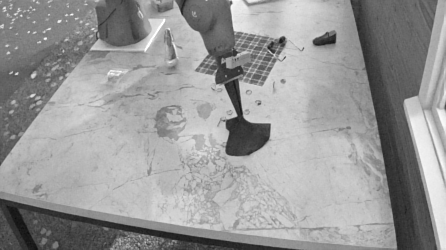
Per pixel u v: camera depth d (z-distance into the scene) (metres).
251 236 0.954
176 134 1.257
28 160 1.207
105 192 1.086
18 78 3.429
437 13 0.910
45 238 2.055
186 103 1.380
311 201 1.013
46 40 3.989
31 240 1.305
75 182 1.122
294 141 1.193
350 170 1.084
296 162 1.125
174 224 0.992
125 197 1.068
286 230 0.951
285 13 1.889
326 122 1.249
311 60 1.542
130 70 1.580
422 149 0.923
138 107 1.383
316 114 1.284
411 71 1.202
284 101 1.349
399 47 1.369
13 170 1.175
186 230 0.994
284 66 1.520
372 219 0.950
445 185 0.811
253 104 1.348
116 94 1.456
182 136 1.247
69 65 3.516
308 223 0.961
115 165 1.167
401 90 1.322
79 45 3.811
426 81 0.994
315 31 1.729
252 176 1.097
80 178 1.133
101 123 1.328
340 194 1.022
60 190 1.100
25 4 4.969
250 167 1.124
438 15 0.902
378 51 1.763
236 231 0.961
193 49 1.671
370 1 2.004
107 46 1.739
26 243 1.275
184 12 1.128
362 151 1.137
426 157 0.899
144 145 1.227
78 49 3.746
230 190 1.064
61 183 1.121
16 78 3.433
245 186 1.071
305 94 1.372
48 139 1.282
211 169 1.129
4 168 1.184
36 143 1.271
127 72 1.571
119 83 1.513
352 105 1.307
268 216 0.988
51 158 1.208
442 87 0.937
